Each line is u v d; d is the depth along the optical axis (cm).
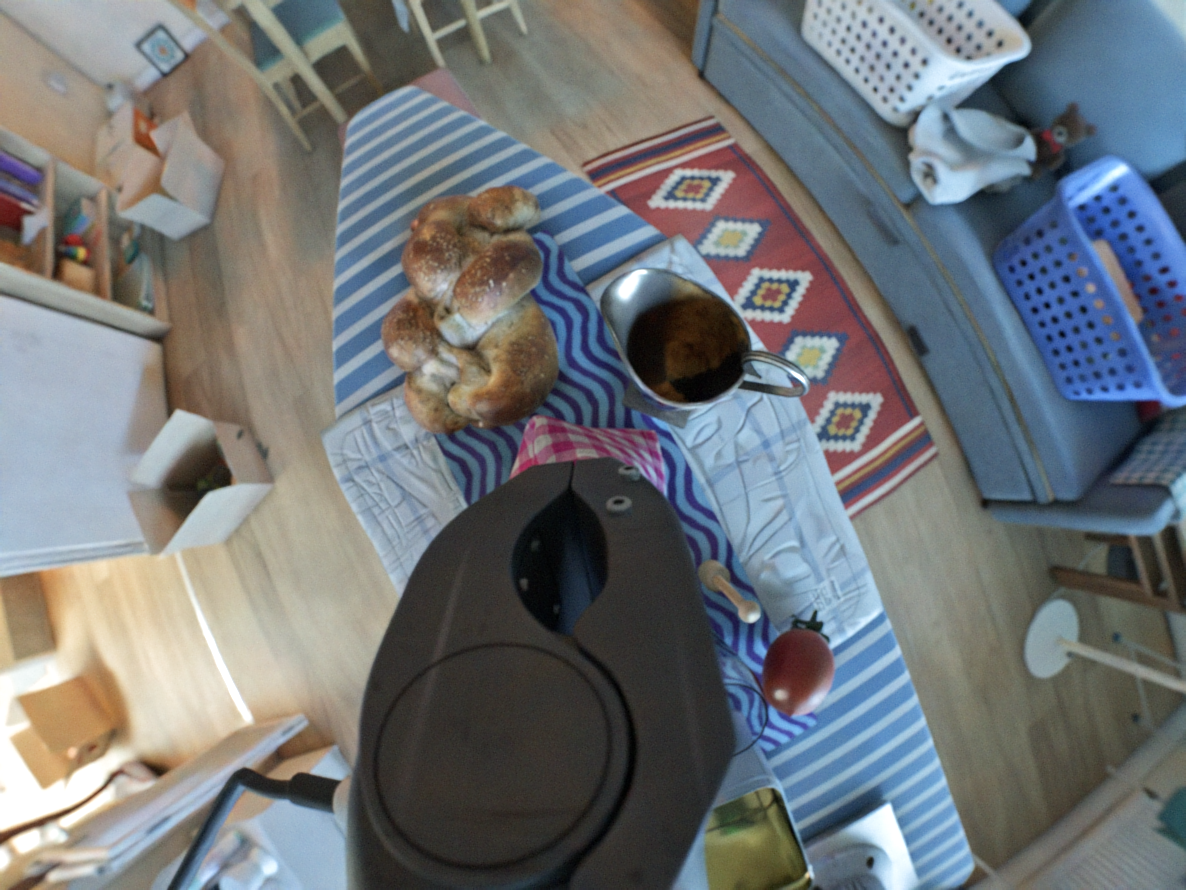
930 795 28.7
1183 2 40.7
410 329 27.9
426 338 28.3
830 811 29.5
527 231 35.3
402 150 37.1
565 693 5.9
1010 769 103.4
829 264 122.5
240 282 138.3
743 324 21.9
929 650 111.3
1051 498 81.7
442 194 36.2
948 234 80.2
